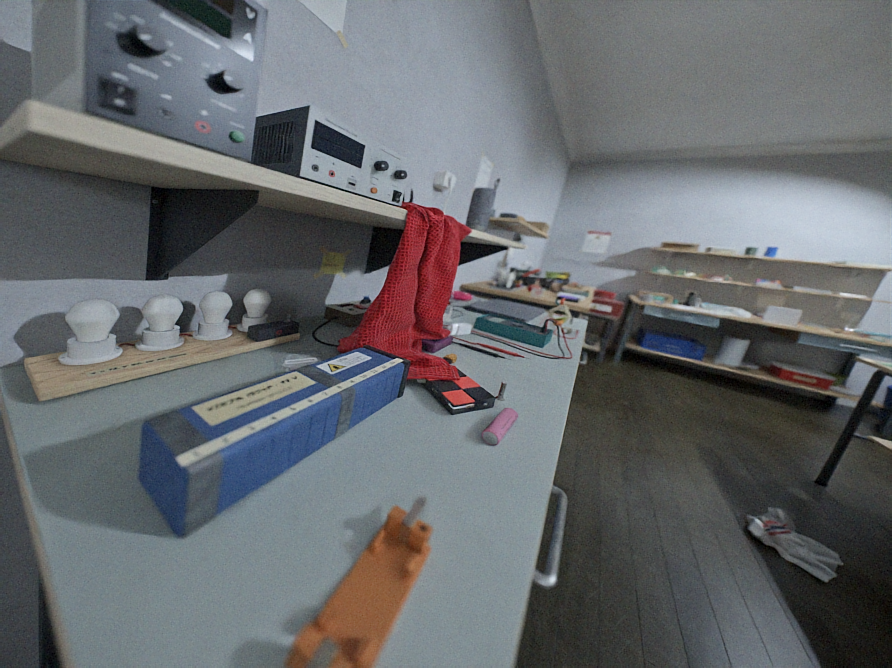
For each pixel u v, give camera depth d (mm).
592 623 681
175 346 432
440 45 880
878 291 2175
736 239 2559
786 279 2412
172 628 153
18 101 322
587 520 955
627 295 2983
